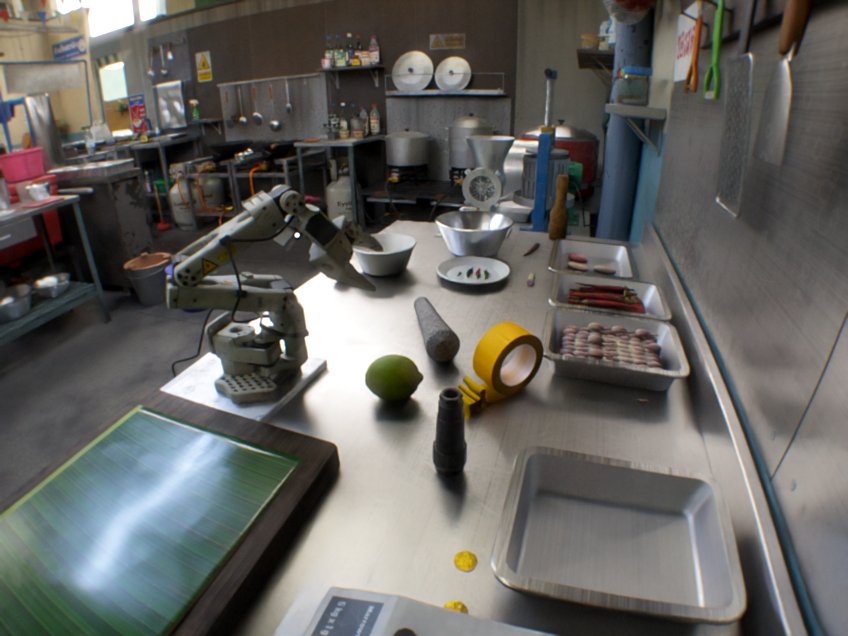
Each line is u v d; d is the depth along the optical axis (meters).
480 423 0.515
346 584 0.336
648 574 0.327
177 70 4.297
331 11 3.586
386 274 0.915
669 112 0.960
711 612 0.257
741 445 0.377
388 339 0.692
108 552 0.313
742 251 0.476
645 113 1.023
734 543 0.305
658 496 0.386
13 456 1.481
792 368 0.328
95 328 2.479
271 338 0.536
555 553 0.354
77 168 2.751
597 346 0.611
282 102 4.109
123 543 0.323
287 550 0.364
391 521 0.394
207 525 0.348
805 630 0.218
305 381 0.580
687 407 0.525
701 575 0.315
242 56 4.019
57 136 2.756
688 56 0.769
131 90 4.596
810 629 0.226
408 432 0.503
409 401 0.554
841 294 0.265
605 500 0.401
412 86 3.580
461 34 3.371
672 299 0.720
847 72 0.259
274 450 0.434
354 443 0.487
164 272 2.722
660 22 1.102
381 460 0.464
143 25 4.163
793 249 0.348
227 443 0.441
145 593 0.284
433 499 0.417
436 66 3.550
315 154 4.020
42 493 0.360
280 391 0.554
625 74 1.106
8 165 2.284
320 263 0.522
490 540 0.374
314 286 0.883
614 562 0.341
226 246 0.436
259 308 0.489
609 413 0.523
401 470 0.451
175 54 4.218
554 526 0.379
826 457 0.255
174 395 0.513
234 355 0.541
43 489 0.365
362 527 0.388
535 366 0.566
